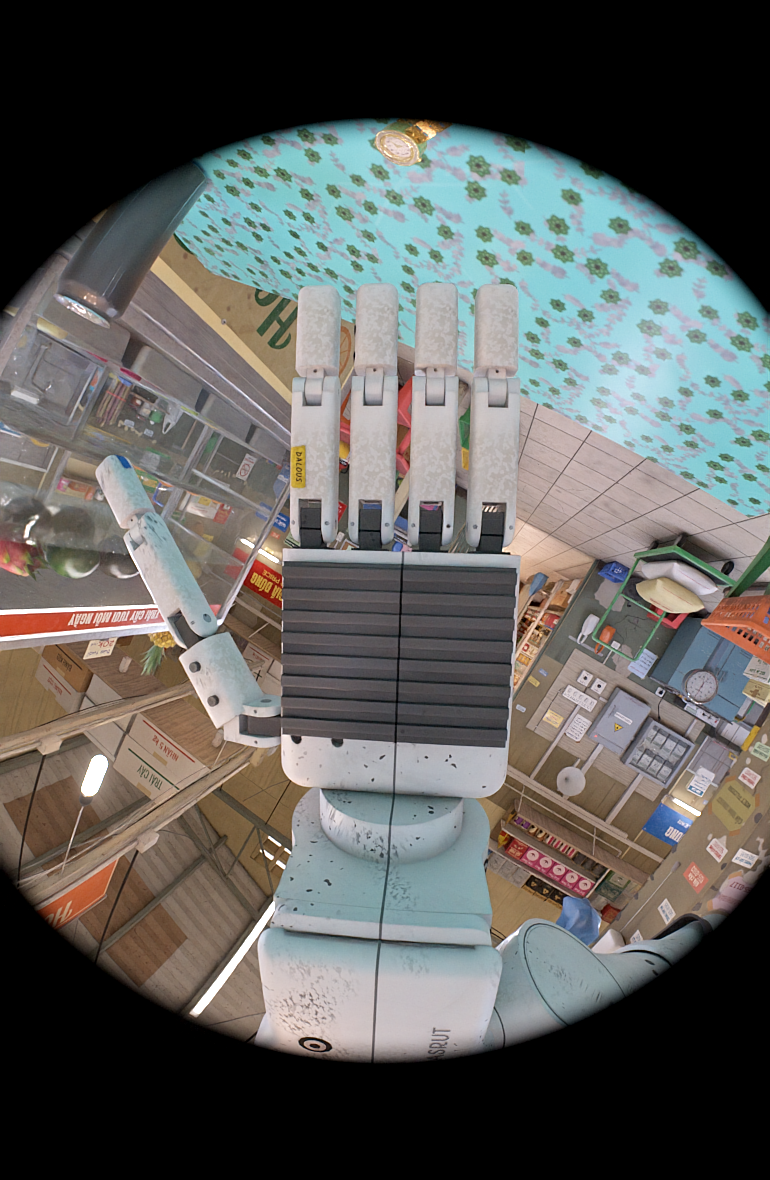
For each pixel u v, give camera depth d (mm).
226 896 4783
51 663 2701
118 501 156
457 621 124
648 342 265
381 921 99
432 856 125
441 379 130
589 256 224
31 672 3657
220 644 149
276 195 303
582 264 233
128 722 2568
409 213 264
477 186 213
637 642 4292
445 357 127
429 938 98
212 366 756
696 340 236
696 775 4117
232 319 754
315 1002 95
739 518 1866
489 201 221
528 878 4491
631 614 4309
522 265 262
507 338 125
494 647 124
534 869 4374
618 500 2591
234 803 4747
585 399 383
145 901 3946
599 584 4385
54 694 2694
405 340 463
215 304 701
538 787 4463
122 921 3575
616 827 4308
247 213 347
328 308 128
